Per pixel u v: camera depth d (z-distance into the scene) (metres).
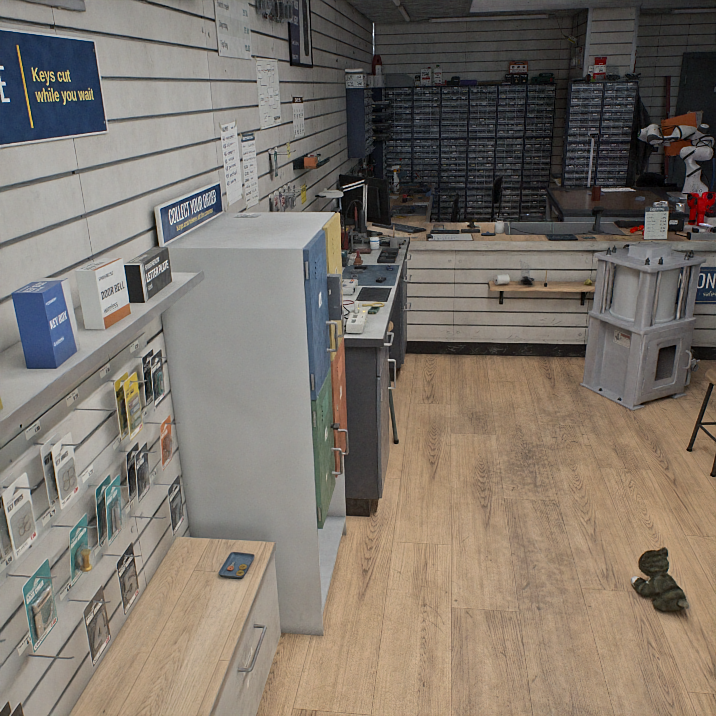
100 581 1.734
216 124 2.527
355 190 4.806
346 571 2.755
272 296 2.003
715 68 7.333
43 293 1.190
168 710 1.601
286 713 2.134
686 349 4.077
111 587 1.793
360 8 6.109
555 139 7.771
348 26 5.730
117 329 1.434
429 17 7.065
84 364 1.257
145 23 1.922
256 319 2.034
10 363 1.266
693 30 7.230
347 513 3.108
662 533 2.938
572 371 4.607
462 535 2.957
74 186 1.574
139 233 1.936
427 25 7.513
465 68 7.620
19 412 1.067
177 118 2.163
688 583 2.642
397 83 7.619
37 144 1.429
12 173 1.349
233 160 2.734
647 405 4.098
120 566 1.700
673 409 4.041
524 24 7.398
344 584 2.683
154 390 1.888
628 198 5.847
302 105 3.997
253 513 2.282
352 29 5.967
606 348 4.242
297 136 3.882
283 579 2.365
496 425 3.903
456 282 4.751
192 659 1.743
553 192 6.267
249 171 2.957
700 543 2.868
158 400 1.922
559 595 2.597
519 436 3.775
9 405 1.094
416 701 2.165
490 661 2.308
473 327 4.851
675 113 7.527
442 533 2.974
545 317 4.764
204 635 1.819
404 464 3.524
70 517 1.587
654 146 6.197
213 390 2.136
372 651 2.361
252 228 2.238
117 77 1.789
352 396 2.884
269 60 3.246
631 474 3.384
